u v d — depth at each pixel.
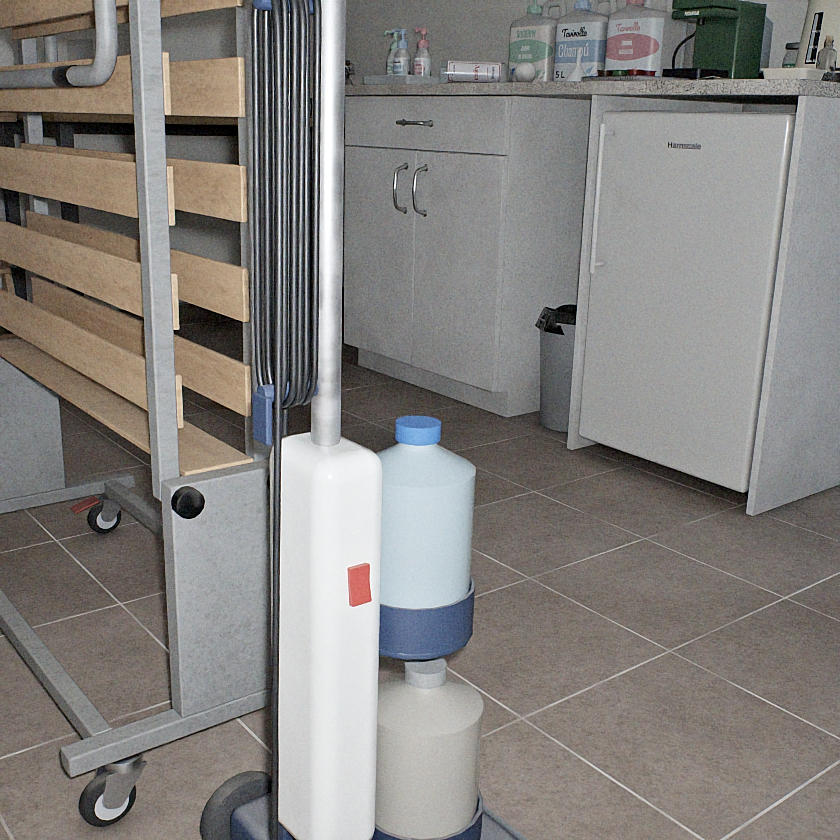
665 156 2.198
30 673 1.473
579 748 1.337
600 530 2.064
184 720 1.181
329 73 0.760
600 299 2.414
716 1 2.303
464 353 2.847
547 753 1.324
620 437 2.432
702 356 2.204
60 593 1.722
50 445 1.850
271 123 0.769
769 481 2.173
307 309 0.791
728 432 2.181
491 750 1.327
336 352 0.826
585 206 2.405
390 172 2.989
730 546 2.003
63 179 1.294
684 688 1.488
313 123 0.755
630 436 2.406
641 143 2.244
